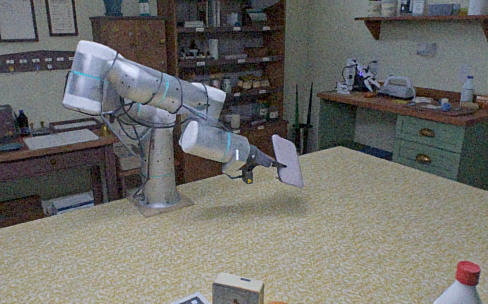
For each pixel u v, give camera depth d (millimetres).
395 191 1653
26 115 2690
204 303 1005
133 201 1561
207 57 3074
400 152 2668
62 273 1133
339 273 1119
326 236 1313
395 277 1099
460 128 2301
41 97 2713
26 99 2667
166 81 1162
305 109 4014
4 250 1252
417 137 2537
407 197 1596
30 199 2699
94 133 2608
